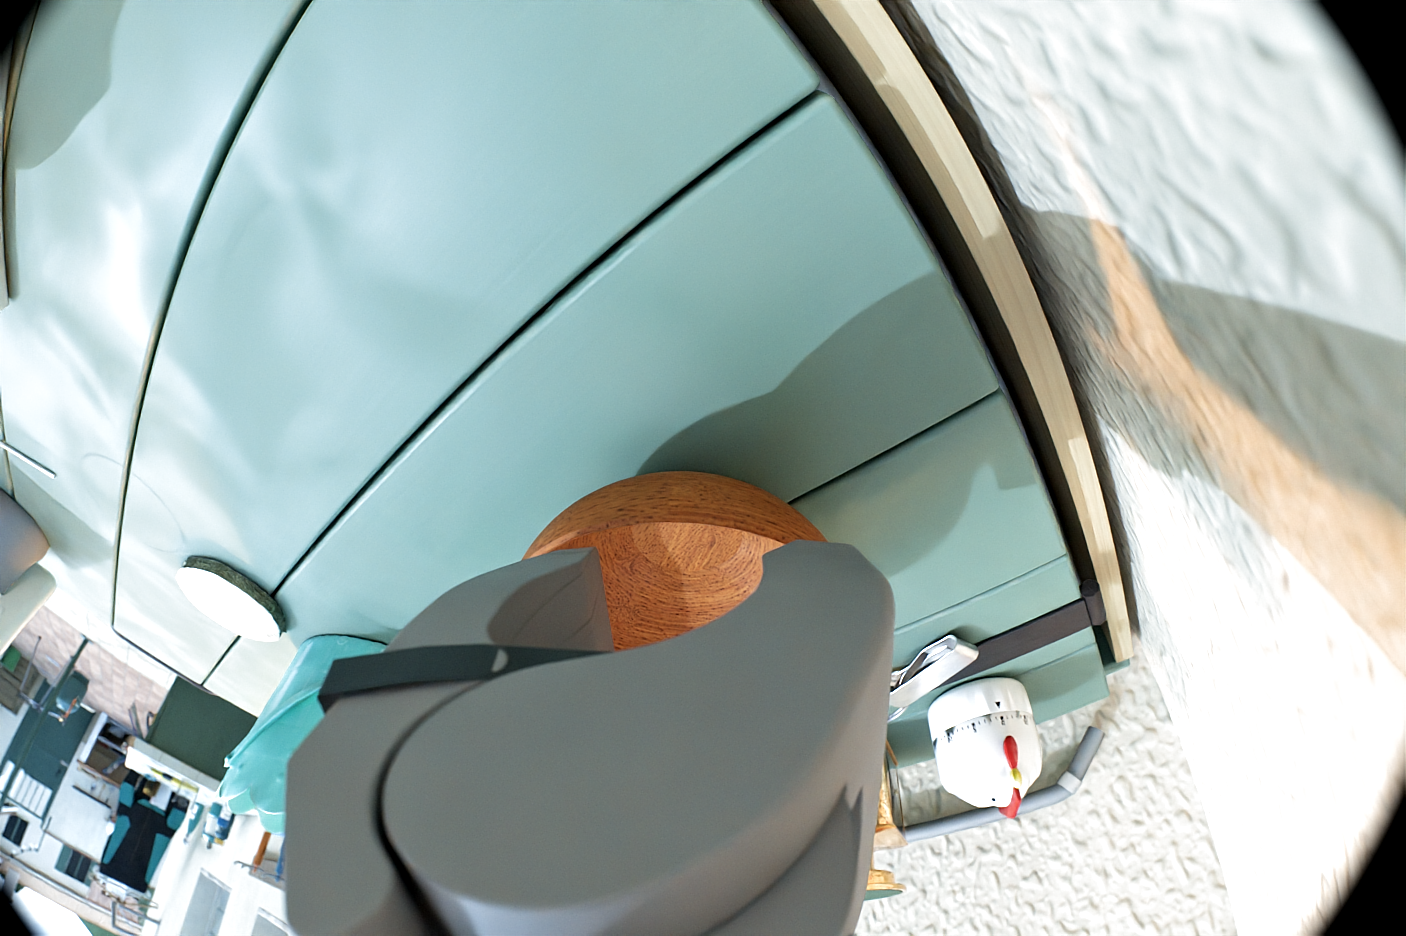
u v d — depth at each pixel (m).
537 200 0.145
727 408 0.191
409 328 0.174
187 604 0.333
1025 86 0.104
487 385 0.189
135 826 2.105
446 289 0.165
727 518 0.151
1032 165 0.134
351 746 0.058
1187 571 0.174
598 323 0.172
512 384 0.188
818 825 0.055
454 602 0.101
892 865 0.409
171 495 0.245
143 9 0.093
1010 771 0.266
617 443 0.204
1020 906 0.317
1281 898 0.112
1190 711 0.245
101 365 0.185
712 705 0.065
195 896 1.779
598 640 0.140
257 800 0.228
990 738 0.285
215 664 0.413
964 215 0.161
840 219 0.144
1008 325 0.186
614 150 0.135
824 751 0.055
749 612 0.087
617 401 0.191
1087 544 0.265
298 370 0.187
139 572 0.312
